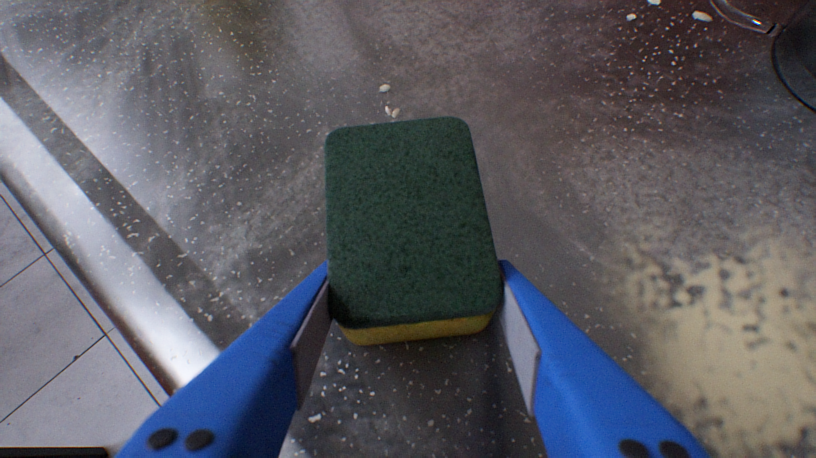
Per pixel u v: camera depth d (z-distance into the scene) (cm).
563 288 17.1
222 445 7.1
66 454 85.6
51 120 21.6
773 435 14.6
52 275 116.5
